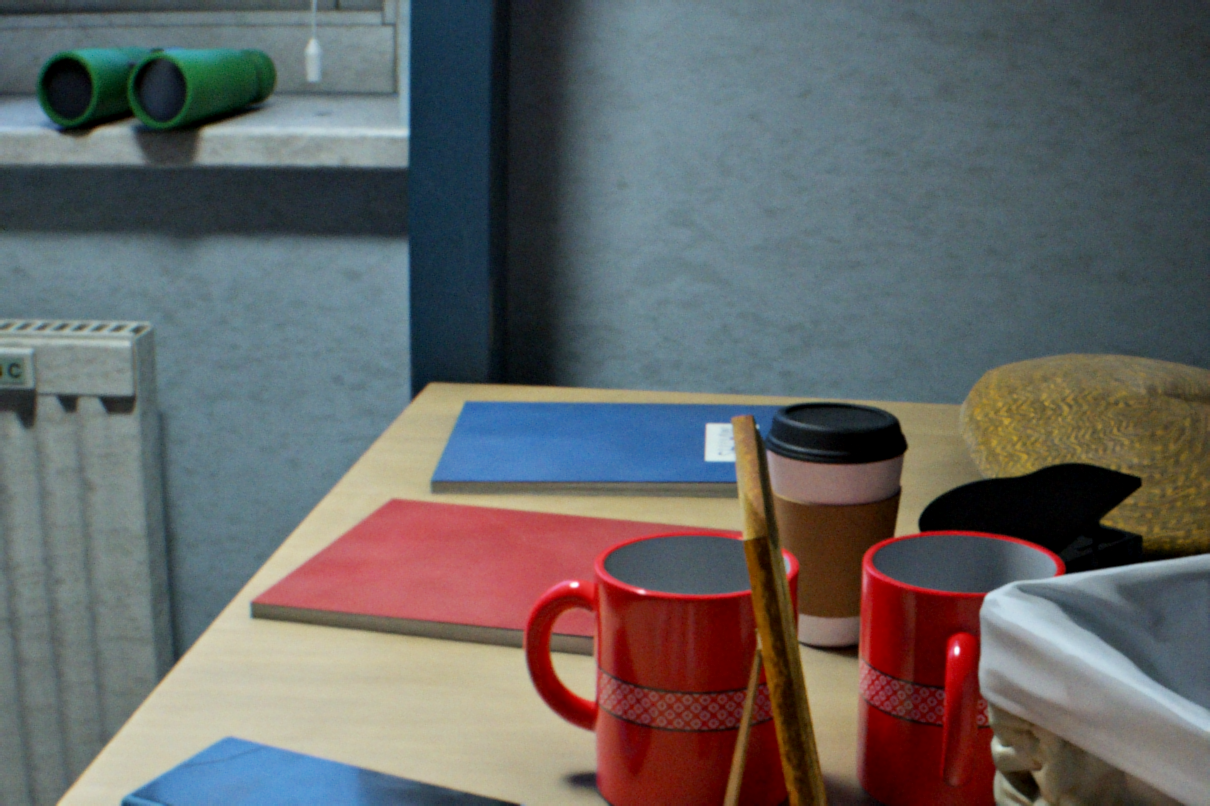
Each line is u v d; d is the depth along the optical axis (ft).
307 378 5.149
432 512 3.899
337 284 5.076
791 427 3.337
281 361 5.131
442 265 4.755
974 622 2.821
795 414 3.413
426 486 4.117
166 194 4.978
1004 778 2.395
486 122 4.655
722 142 5.012
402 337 5.128
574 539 3.808
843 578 3.406
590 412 4.581
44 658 5.117
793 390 5.218
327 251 5.048
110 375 4.872
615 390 4.848
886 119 5.013
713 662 2.771
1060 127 5.037
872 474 3.355
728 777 2.832
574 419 4.523
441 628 3.386
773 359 5.191
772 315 5.155
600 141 4.997
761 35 4.934
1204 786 2.063
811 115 5.001
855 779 3.015
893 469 3.388
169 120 4.787
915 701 2.865
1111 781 2.290
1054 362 4.386
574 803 2.879
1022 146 5.048
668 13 4.905
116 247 5.013
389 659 3.298
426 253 4.744
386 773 2.842
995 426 4.098
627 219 5.062
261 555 5.292
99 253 5.015
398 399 5.178
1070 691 2.211
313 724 3.050
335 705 3.119
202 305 5.074
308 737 3.007
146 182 4.965
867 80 4.980
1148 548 3.814
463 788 2.895
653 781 2.823
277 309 5.088
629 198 5.045
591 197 5.040
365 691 3.176
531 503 4.057
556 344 5.153
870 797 2.964
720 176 5.039
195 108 4.783
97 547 5.013
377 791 2.789
